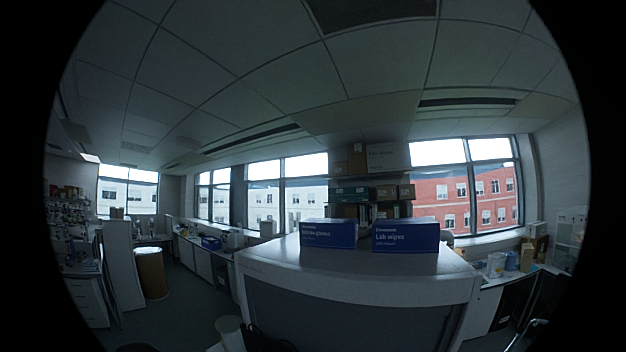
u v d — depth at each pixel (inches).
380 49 26.42
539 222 31.19
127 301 35.25
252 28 20.90
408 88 38.26
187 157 100.02
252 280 14.63
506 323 21.67
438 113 49.27
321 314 11.44
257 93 41.51
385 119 58.56
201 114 47.93
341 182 92.75
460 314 6.61
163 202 160.32
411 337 7.97
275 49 26.84
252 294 14.67
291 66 32.26
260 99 44.52
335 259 14.58
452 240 44.37
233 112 50.18
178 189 183.88
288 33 23.18
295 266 13.01
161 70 23.61
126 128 42.01
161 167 125.73
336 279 10.72
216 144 79.82
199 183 198.86
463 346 28.15
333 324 10.84
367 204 78.61
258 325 14.05
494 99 33.51
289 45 26.15
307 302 11.86
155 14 10.20
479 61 21.14
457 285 7.07
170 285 80.20
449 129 61.56
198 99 39.23
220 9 15.33
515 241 42.71
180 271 107.05
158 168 128.80
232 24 19.05
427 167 84.94
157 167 124.35
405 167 68.91
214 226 139.62
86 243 24.96
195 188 190.69
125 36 9.75
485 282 34.78
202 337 44.60
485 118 45.06
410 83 35.99
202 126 57.00
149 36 13.69
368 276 10.48
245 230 132.85
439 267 9.56
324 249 17.93
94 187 71.62
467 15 12.10
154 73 23.44
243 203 142.11
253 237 112.60
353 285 10.14
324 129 69.25
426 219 15.54
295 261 14.21
